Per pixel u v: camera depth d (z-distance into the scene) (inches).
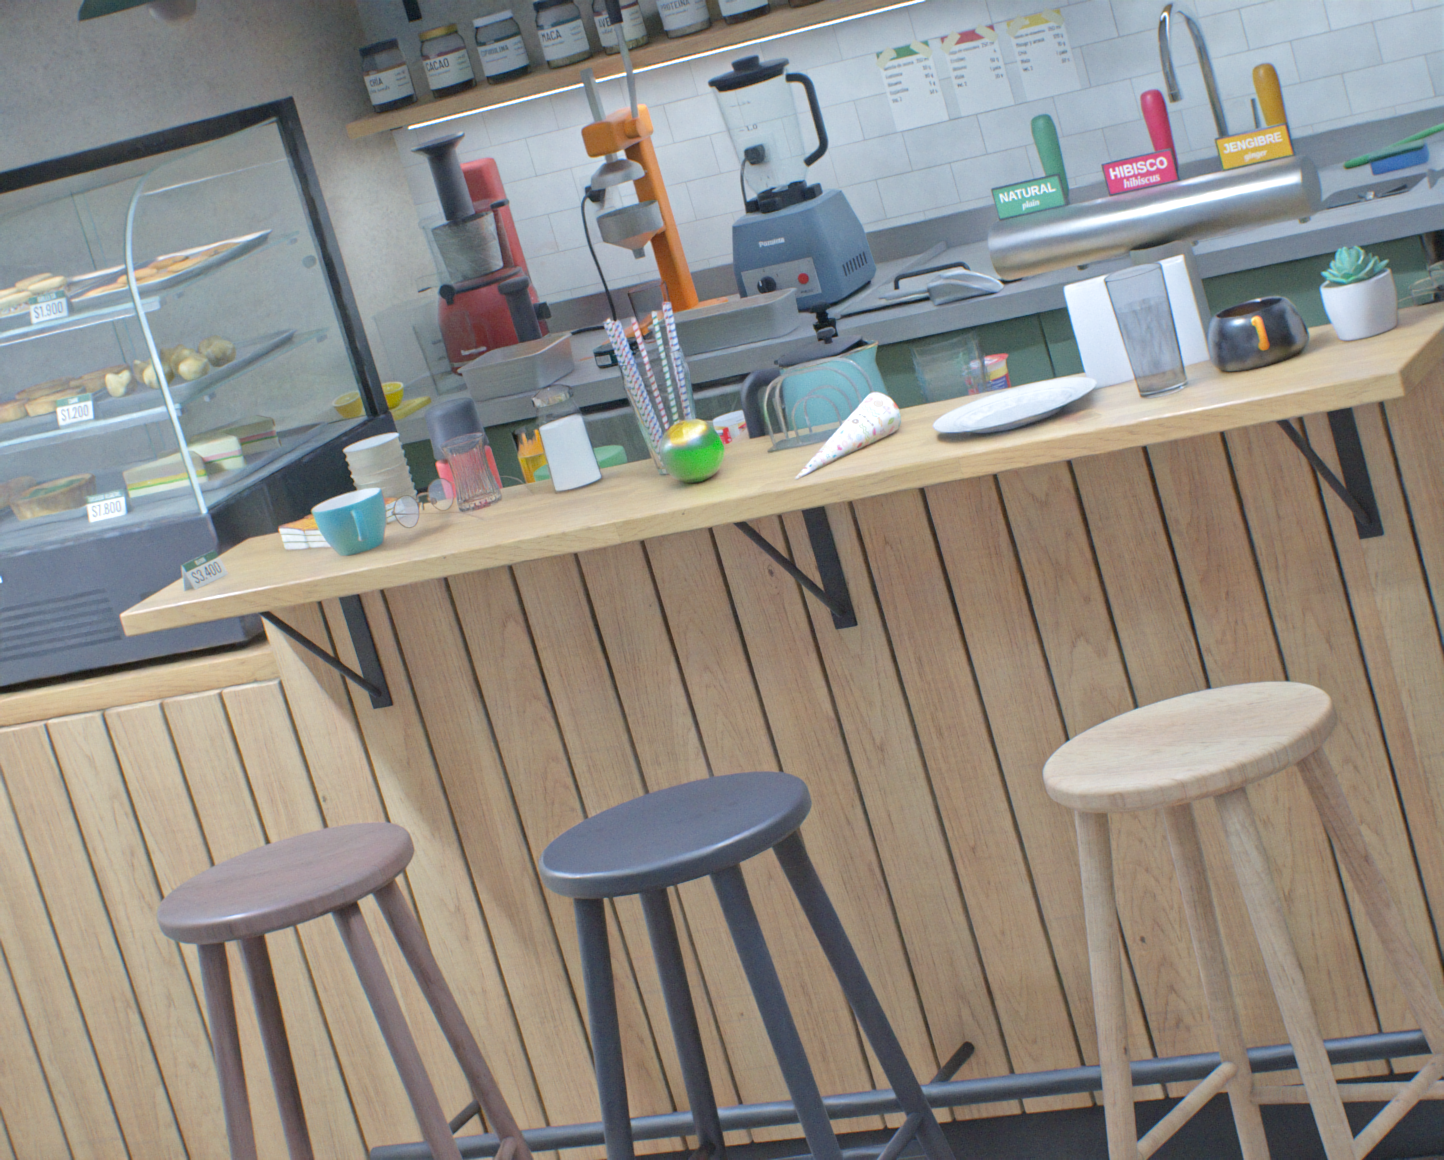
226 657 218.33
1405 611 189.31
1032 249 197.24
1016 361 264.08
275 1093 203.71
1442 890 192.83
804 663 203.04
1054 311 261.94
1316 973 196.83
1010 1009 204.31
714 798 186.68
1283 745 169.25
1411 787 191.87
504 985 216.60
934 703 200.77
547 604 208.06
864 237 282.84
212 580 207.32
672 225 288.85
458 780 213.55
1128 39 279.77
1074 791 171.49
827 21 279.99
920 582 199.05
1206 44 273.59
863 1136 210.87
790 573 196.89
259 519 220.61
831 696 203.33
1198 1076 193.60
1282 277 255.02
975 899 203.20
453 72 294.20
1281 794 194.69
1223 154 193.33
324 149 296.43
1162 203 194.09
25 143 264.05
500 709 211.15
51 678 226.90
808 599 201.85
